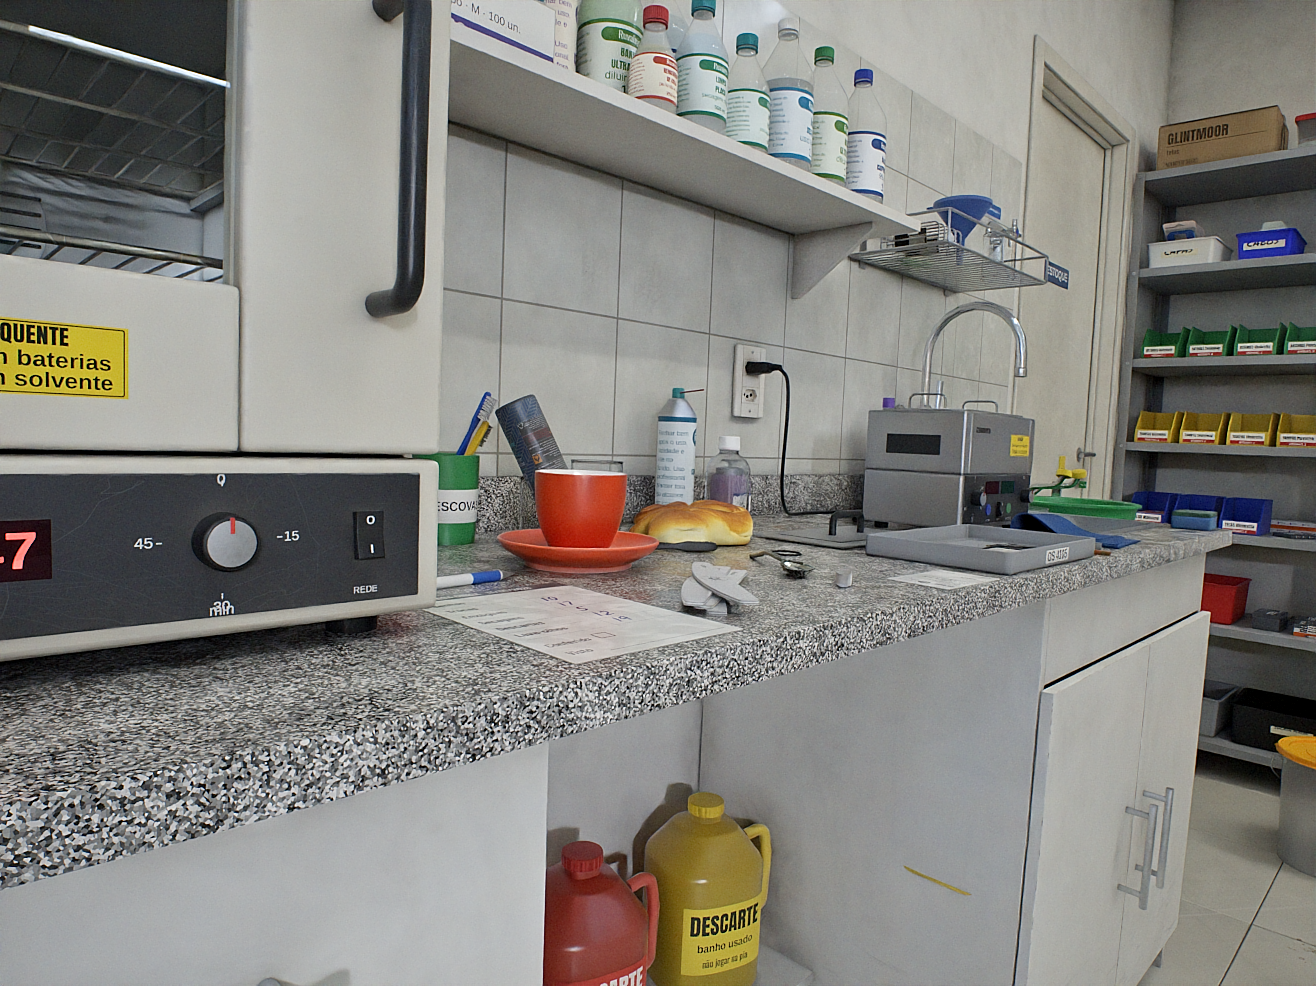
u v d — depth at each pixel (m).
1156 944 1.524
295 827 0.361
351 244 0.469
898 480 1.284
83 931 0.306
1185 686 1.493
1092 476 2.832
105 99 0.652
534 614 0.589
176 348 0.411
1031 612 1.026
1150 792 1.342
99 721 0.348
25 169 0.620
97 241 0.427
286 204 0.442
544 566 0.785
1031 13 2.135
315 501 0.466
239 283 0.434
